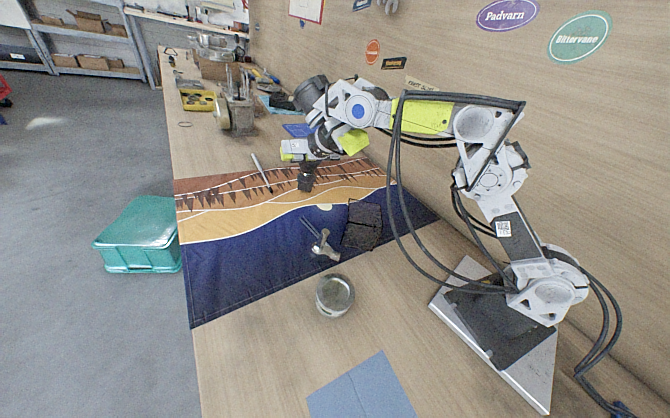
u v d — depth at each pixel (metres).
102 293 1.056
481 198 0.295
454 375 0.323
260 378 0.272
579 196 0.397
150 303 1.067
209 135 0.712
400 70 0.654
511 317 0.349
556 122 0.402
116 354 0.900
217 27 3.222
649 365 0.368
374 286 0.410
